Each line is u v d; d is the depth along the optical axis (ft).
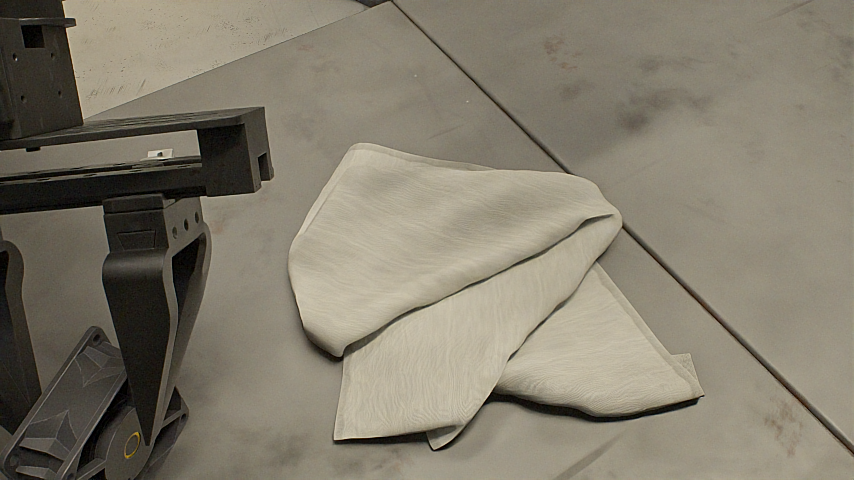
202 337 1.227
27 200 0.847
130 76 2.476
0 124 0.771
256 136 0.871
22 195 0.846
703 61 1.585
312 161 1.451
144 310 0.854
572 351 1.144
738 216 1.338
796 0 1.696
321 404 1.150
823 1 1.691
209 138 0.829
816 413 1.118
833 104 1.496
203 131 0.827
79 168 0.944
